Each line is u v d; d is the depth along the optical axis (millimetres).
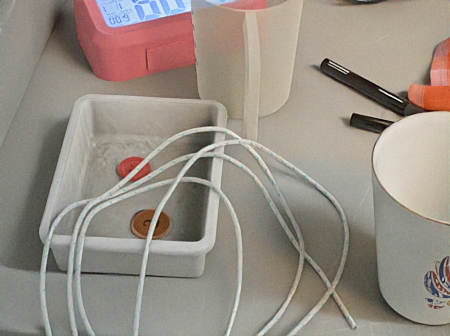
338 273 572
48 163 640
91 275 573
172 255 554
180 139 650
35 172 634
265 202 617
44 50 726
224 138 611
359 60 722
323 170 639
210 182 576
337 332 547
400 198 555
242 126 669
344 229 599
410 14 764
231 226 602
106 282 570
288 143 657
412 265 508
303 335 545
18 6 657
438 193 559
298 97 691
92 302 559
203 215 602
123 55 687
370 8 769
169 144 649
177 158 601
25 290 565
